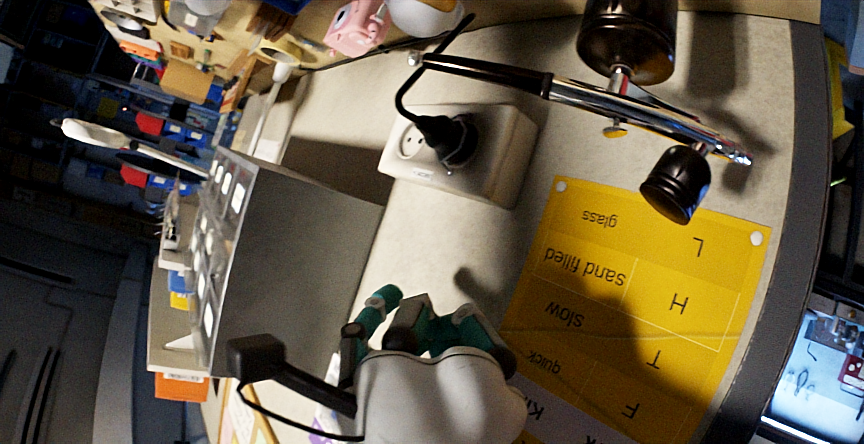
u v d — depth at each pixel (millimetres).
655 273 198
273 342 150
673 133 120
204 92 1107
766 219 148
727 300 158
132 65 2980
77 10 2081
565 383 224
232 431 702
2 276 1595
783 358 119
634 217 217
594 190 244
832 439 662
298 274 381
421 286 356
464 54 392
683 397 162
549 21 307
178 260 731
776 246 140
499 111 272
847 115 460
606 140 245
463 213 338
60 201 2612
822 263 975
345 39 382
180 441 1546
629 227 218
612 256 223
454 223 343
